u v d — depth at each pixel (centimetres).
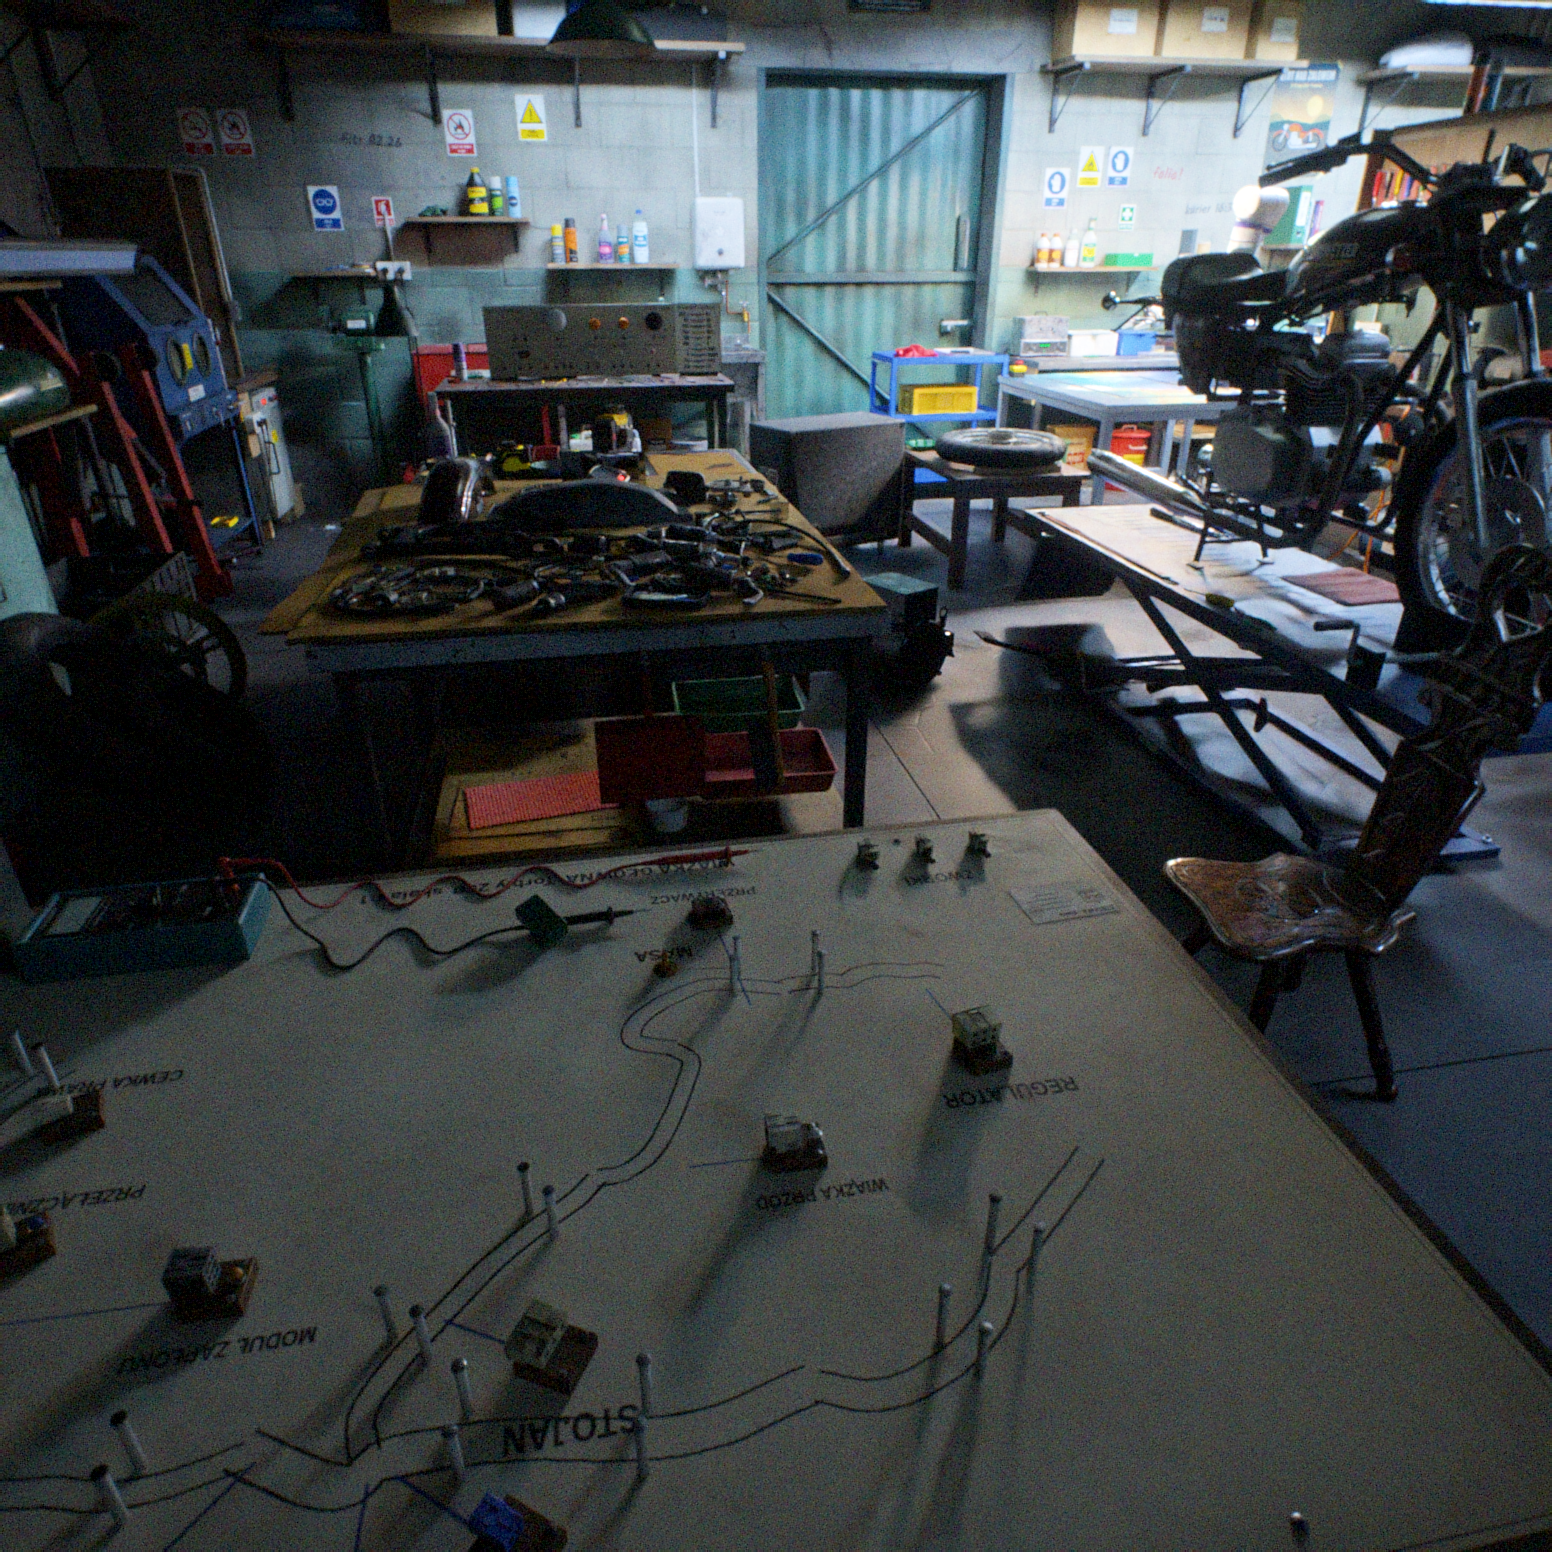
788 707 285.8
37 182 453.0
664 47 523.8
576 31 298.2
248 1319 60.8
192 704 308.9
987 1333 55.5
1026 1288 62.5
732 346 622.7
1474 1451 53.9
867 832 112.1
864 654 213.5
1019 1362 58.3
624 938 94.8
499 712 345.8
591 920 96.0
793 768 252.2
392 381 605.6
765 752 217.1
